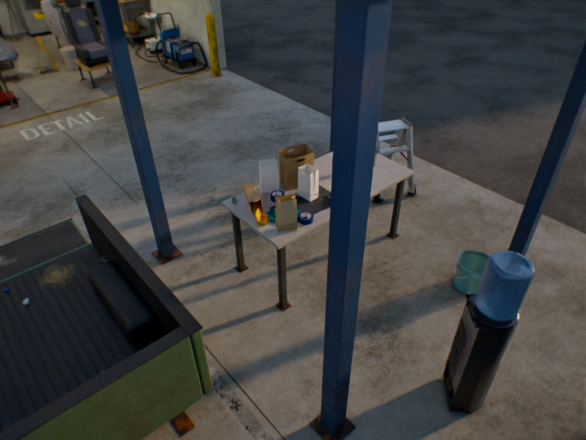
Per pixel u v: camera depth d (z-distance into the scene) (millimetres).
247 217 3621
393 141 5300
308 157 3790
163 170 5674
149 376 2356
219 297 3970
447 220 4803
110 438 2381
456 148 6038
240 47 9613
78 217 4917
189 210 4996
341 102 1624
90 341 2923
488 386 2942
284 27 10806
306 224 3531
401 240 4552
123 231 4716
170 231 4708
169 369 2436
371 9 1388
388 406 3146
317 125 6629
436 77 8103
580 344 3537
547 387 3247
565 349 3502
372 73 1531
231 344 3573
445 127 6532
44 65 8845
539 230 4654
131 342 2852
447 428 3018
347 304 2212
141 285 2844
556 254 4362
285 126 6614
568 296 3934
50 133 6517
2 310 3140
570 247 4440
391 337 3610
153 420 2551
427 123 6641
